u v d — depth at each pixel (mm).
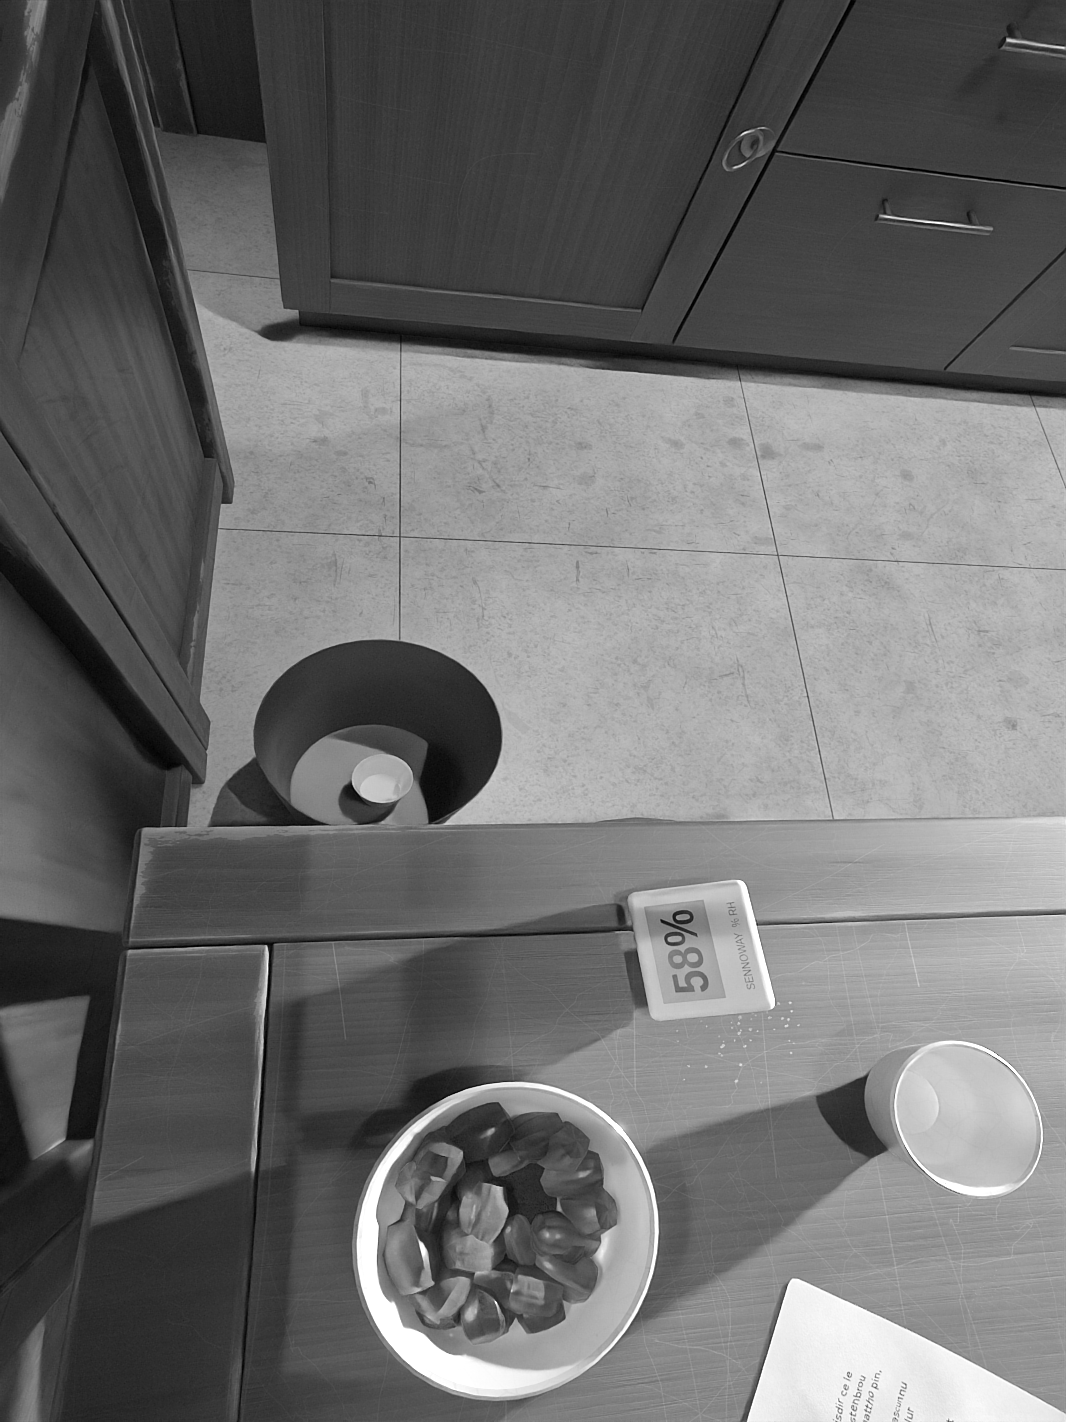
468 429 1411
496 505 1357
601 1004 381
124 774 787
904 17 958
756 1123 372
